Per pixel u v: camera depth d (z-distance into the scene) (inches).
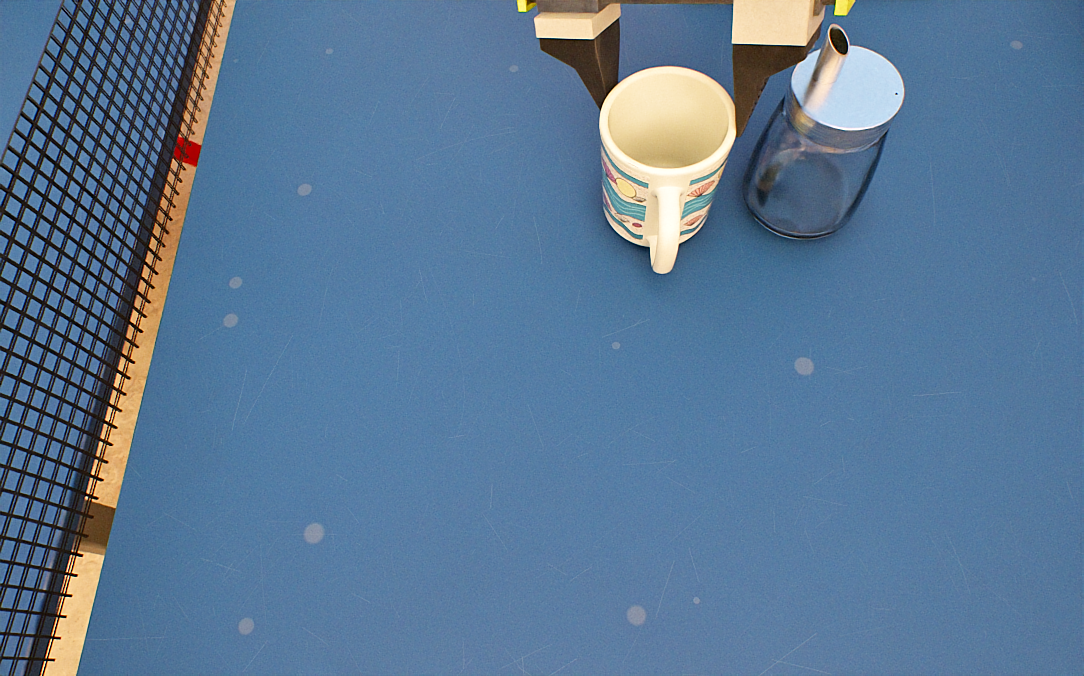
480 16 23.37
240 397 18.78
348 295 19.71
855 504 16.52
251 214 21.02
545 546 16.70
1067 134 19.92
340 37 23.49
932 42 21.53
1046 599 15.45
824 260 18.99
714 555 16.33
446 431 17.97
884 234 19.15
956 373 17.53
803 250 19.16
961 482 16.53
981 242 18.84
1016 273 18.42
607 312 18.90
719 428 17.46
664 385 17.99
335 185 21.19
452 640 16.07
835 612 15.68
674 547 16.47
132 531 17.61
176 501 17.82
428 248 20.09
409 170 21.19
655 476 17.13
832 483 16.74
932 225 19.15
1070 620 15.26
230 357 19.25
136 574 17.20
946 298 18.31
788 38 13.99
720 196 20.01
